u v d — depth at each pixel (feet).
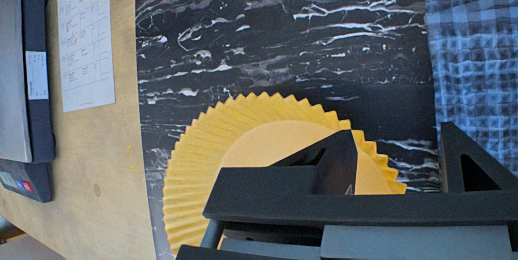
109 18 1.123
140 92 1.052
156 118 1.021
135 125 1.090
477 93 0.535
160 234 1.078
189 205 0.884
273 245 0.264
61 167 1.450
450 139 0.331
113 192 1.212
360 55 0.674
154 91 1.015
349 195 0.240
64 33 1.321
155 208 1.074
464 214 0.191
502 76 0.509
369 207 0.226
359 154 0.696
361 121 0.688
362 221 0.221
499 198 0.187
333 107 0.718
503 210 0.181
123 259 1.240
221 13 0.850
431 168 0.619
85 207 1.359
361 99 0.683
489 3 0.512
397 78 0.639
